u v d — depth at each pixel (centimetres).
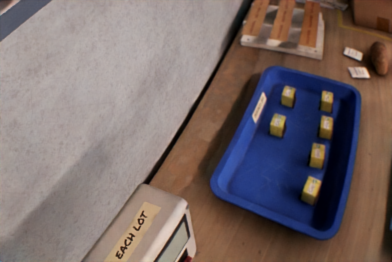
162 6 52.1
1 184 39.9
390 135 32.9
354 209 32.4
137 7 47.7
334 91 45.2
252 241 41.0
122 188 57.1
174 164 58.6
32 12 36.0
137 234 23.4
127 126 53.3
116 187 55.8
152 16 50.8
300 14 60.4
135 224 24.1
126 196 58.7
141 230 23.5
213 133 58.4
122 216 25.2
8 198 41.2
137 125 55.1
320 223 35.3
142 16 49.0
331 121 40.4
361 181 33.8
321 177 39.4
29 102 39.4
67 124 44.4
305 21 56.1
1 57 35.3
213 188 47.6
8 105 37.6
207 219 47.9
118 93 49.7
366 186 32.7
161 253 22.3
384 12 40.0
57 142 44.1
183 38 59.1
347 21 54.2
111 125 50.5
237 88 62.4
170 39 55.9
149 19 50.4
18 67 37.0
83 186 50.0
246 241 41.6
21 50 36.6
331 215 33.7
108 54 46.0
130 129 54.1
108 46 45.6
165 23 53.8
